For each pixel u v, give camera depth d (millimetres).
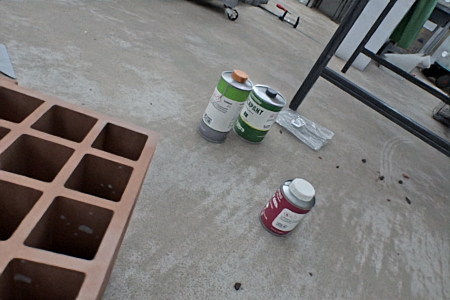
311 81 1158
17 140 218
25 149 233
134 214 557
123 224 199
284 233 660
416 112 2164
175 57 1169
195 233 580
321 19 4160
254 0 2752
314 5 5063
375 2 2259
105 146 289
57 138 232
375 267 713
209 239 583
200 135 837
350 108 1582
